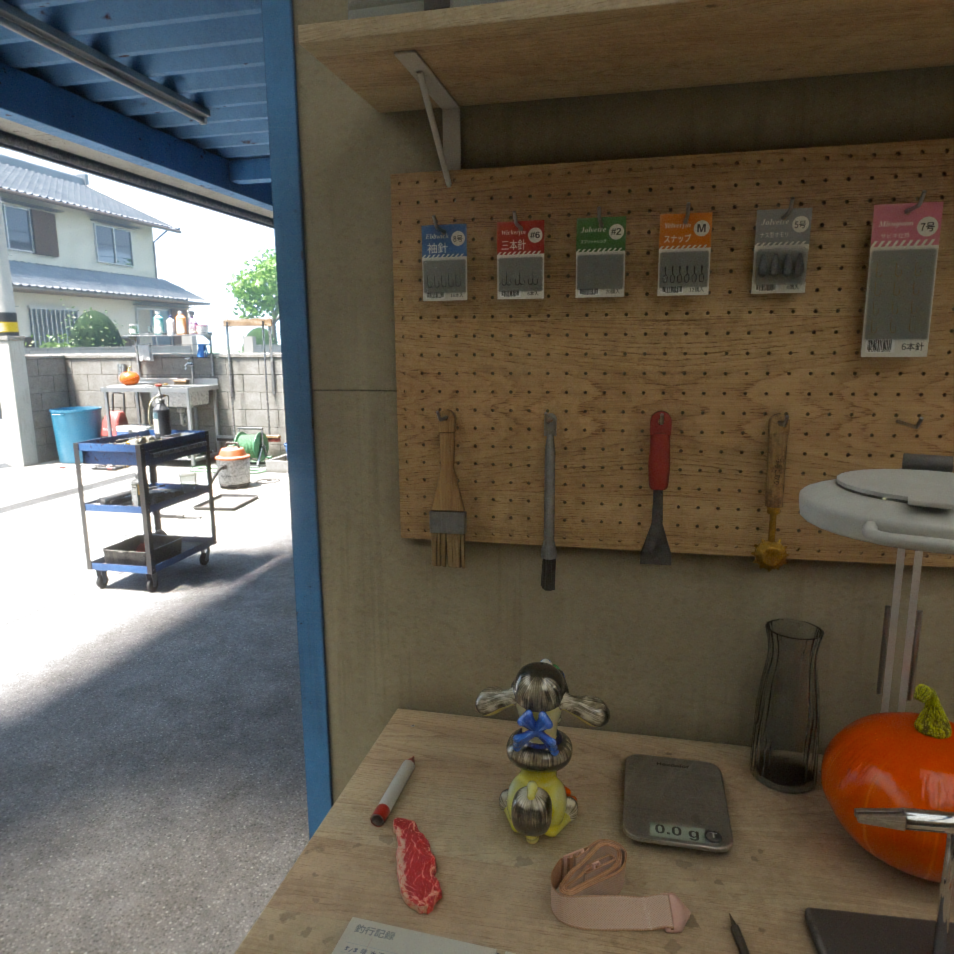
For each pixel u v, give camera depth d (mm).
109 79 2980
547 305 947
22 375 7805
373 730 1151
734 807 880
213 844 1910
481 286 961
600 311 933
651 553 942
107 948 1584
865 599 948
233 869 1818
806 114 862
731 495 938
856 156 838
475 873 775
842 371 882
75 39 2579
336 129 990
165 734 2450
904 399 873
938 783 709
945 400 863
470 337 977
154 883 1774
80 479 3781
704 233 863
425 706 1122
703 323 908
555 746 806
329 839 830
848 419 891
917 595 867
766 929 698
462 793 912
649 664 1029
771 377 902
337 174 1001
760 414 912
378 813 848
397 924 708
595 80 854
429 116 857
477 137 951
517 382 974
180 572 4185
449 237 931
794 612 971
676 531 963
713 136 889
